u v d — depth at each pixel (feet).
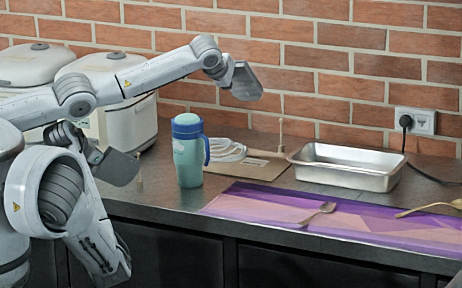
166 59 10.598
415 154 12.033
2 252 9.369
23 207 8.968
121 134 11.866
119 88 10.517
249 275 10.987
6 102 10.309
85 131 11.845
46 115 10.350
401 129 11.966
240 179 11.577
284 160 11.949
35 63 12.181
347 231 10.440
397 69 11.859
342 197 11.115
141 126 12.084
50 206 9.035
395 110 11.925
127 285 11.654
